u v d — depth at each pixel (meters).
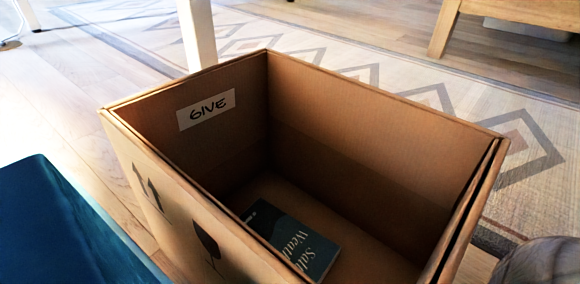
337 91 0.406
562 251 0.298
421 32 1.456
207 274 0.323
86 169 0.629
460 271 0.471
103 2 1.728
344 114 0.418
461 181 0.345
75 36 1.272
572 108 0.889
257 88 0.489
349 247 0.495
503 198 0.591
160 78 0.977
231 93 0.447
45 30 1.323
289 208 0.557
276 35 1.338
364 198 0.482
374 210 0.479
